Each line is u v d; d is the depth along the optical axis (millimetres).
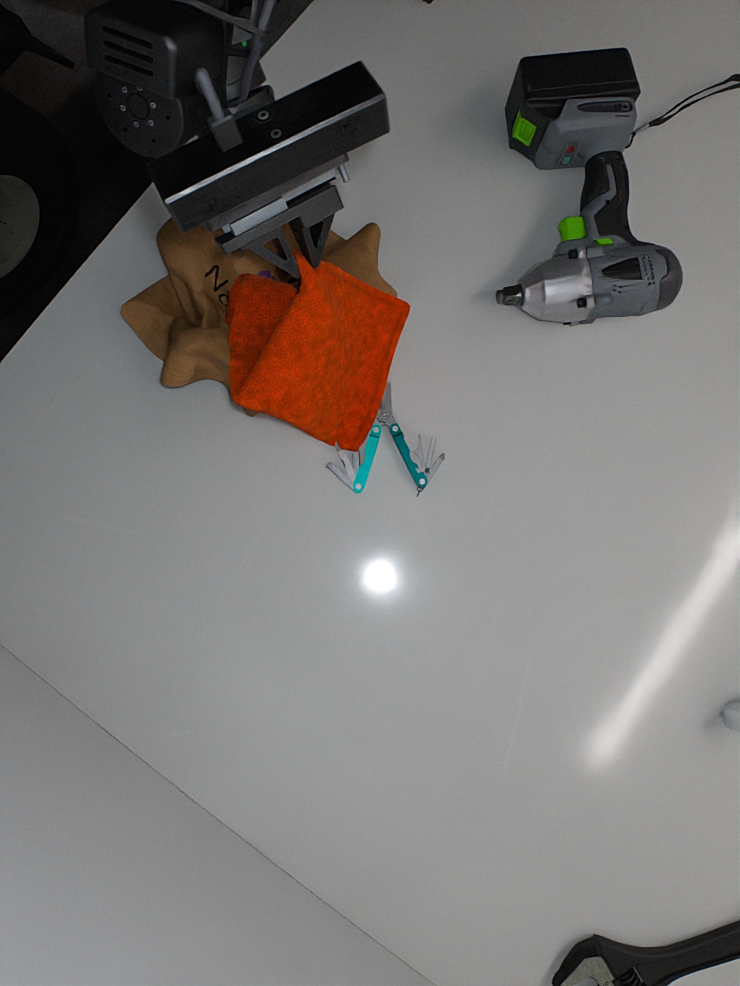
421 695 596
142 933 379
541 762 588
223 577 611
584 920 568
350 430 621
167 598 609
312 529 618
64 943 332
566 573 612
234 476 625
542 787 585
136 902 402
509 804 582
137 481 624
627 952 549
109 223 1484
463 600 609
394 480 625
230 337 570
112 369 640
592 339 645
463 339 645
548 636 604
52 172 1260
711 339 645
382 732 591
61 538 616
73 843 413
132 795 518
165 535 617
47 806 430
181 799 568
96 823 450
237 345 566
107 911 377
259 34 362
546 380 639
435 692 597
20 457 628
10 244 1332
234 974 400
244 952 428
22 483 624
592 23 698
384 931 567
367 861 575
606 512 620
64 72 1543
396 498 622
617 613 607
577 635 604
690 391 638
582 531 618
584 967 545
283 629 605
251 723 592
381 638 604
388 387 632
